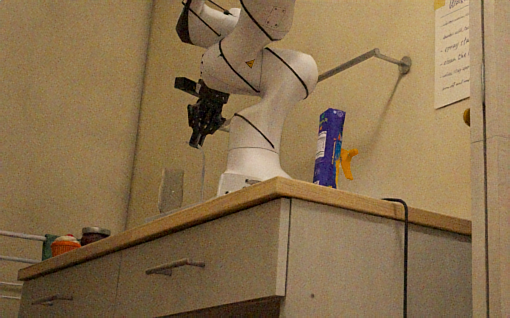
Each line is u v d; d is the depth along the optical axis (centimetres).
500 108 146.5
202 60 190.3
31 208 306.0
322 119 161.5
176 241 169.6
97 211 321.0
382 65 224.6
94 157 325.4
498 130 144.8
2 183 301.8
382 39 227.3
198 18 208.5
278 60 190.6
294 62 191.4
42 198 309.3
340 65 218.9
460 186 191.8
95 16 339.7
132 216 323.5
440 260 163.2
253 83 189.8
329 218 149.0
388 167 212.9
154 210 310.2
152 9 355.9
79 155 321.9
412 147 207.6
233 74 188.0
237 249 151.1
